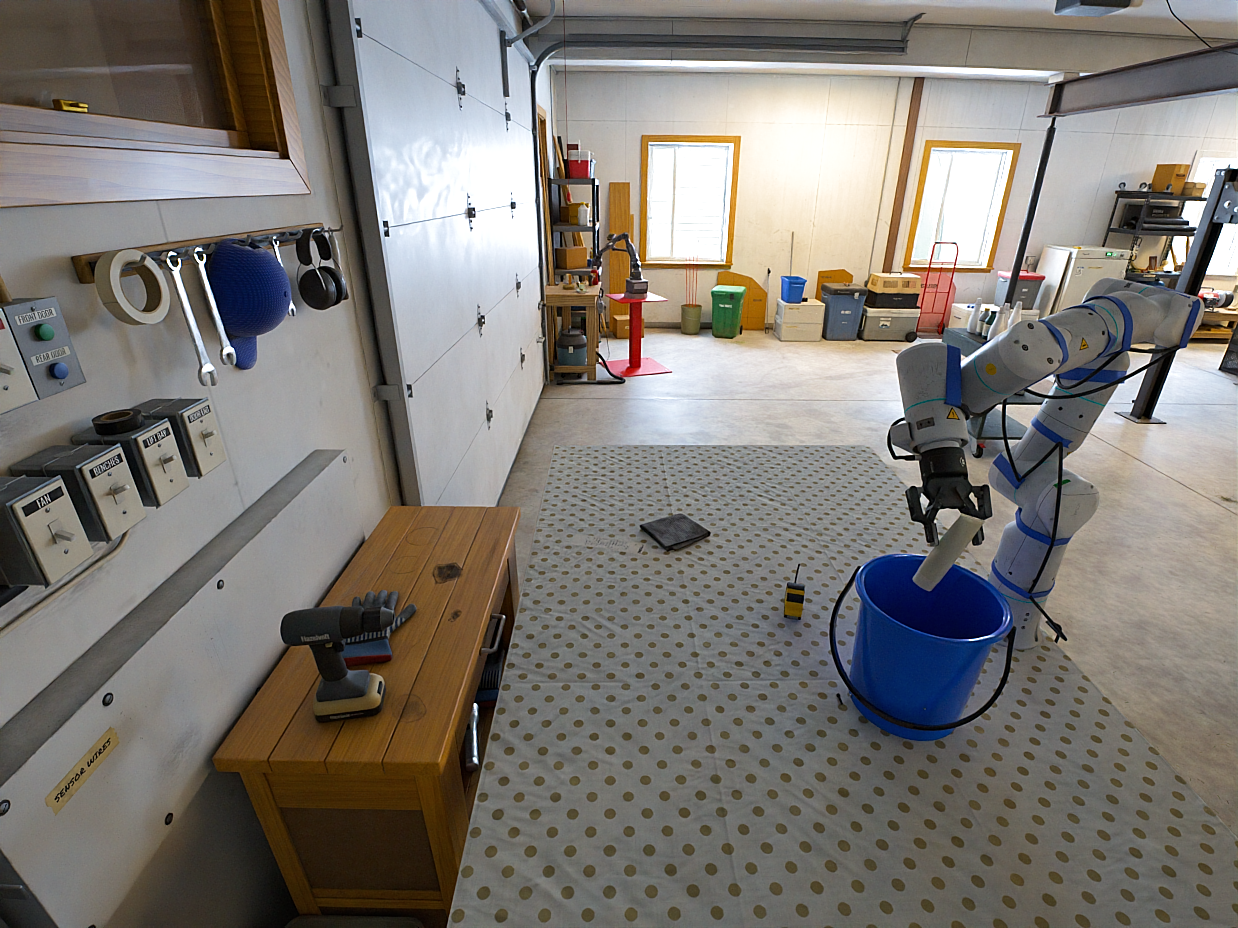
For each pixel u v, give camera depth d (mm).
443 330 2512
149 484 880
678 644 1365
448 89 2537
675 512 1916
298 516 1329
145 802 882
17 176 746
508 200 3908
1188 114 7115
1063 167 7382
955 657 1019
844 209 7601
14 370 693
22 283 776
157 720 910
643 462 2259
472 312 2996
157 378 1020
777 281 7980
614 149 7306
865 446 2414
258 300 1153
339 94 1597
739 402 5450
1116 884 879
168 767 931
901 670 1070
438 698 1144
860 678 1167
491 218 3408
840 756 1094
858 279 7970
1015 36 4734
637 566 1644
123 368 947
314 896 1245
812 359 6830
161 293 938
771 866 913
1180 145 7263
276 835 1145
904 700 1092
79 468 761
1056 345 967
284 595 1272
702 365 6558
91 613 888
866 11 4424
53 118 872
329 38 1603
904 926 834
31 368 738
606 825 973
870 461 2282
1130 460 4353
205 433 995
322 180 1586
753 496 2018
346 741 1050
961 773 1060
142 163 953
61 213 831
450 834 1144
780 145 7290
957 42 4755
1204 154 7287
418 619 1352
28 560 698
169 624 939
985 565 3120
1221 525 3498
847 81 6999
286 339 1426
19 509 675
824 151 7318
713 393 5679
